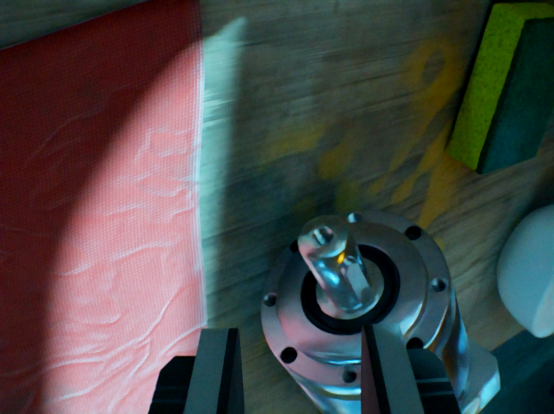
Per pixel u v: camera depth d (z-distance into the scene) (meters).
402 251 0.374
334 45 0.352
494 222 0.565
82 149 0.288
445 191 0.491
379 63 0.380
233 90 0.326
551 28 0.408
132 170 0.309
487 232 0.566
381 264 0.376
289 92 0.349
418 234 0.385
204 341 0.129
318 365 0.361
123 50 0.276
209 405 0.110
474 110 0.435
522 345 4.005
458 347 0.390
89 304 0.334
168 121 0.308
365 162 0.416
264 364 0.457
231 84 0.323
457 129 0.448
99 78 0.275
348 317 0.363
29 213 0.287
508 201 0.563
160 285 0.356
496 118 0.424
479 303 0.629
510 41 0.405
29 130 0.267
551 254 0.550
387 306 0.361
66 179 0.290
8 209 0.279
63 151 0.282
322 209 0.413
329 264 0.331
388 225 0.393
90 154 0.292
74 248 0.311
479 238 0.562
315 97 0.362
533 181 0.575
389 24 0.369
